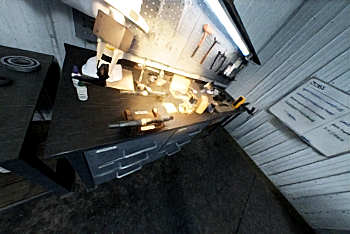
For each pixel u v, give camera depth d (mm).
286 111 1704
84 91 412
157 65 1058
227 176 1664
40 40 544
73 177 825
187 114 763
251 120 2142
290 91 1661
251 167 2176
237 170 1888
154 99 704
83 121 374
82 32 569
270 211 1565
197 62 1240
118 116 467
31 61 459
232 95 2388
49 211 655
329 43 1330
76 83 453
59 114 350
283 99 1722
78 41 627
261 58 1927
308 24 1459
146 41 781
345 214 1325
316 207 1520
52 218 642
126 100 565
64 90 423
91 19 549
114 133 401
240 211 1327
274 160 1875
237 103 1562
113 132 402
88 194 800
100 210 771
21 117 319
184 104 720
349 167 1286
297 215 1671
